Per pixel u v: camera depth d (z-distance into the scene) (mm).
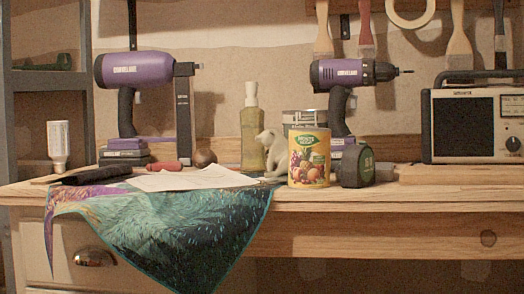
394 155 1565
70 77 1665
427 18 1468
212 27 1675
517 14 1481
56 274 1347
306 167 1185
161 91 1726
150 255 1090
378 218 1171
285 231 1218
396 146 1562
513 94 1346
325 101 1618
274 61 1642
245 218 1164
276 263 1684
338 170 1257
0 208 1418
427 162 1419
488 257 1126
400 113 1573
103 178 1378
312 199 1169
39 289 1366
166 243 1097
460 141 1394
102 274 1318
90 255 1297
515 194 1077
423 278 1590
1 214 1419
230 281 1486
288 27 1625
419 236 1155
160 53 1597
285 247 1220
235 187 1237
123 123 1632
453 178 1164
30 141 1843
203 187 1242
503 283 1540
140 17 1724
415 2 1523
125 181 1373
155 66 1581
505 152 1366
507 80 1501
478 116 1377
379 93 1582
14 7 1824
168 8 1702
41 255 1353
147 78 1590
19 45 1828
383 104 1582
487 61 1509
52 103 1815
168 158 1715
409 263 1596
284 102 1644
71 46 1784
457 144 1396
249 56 1658
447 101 1396
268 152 1476
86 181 1332
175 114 1614
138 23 1727
